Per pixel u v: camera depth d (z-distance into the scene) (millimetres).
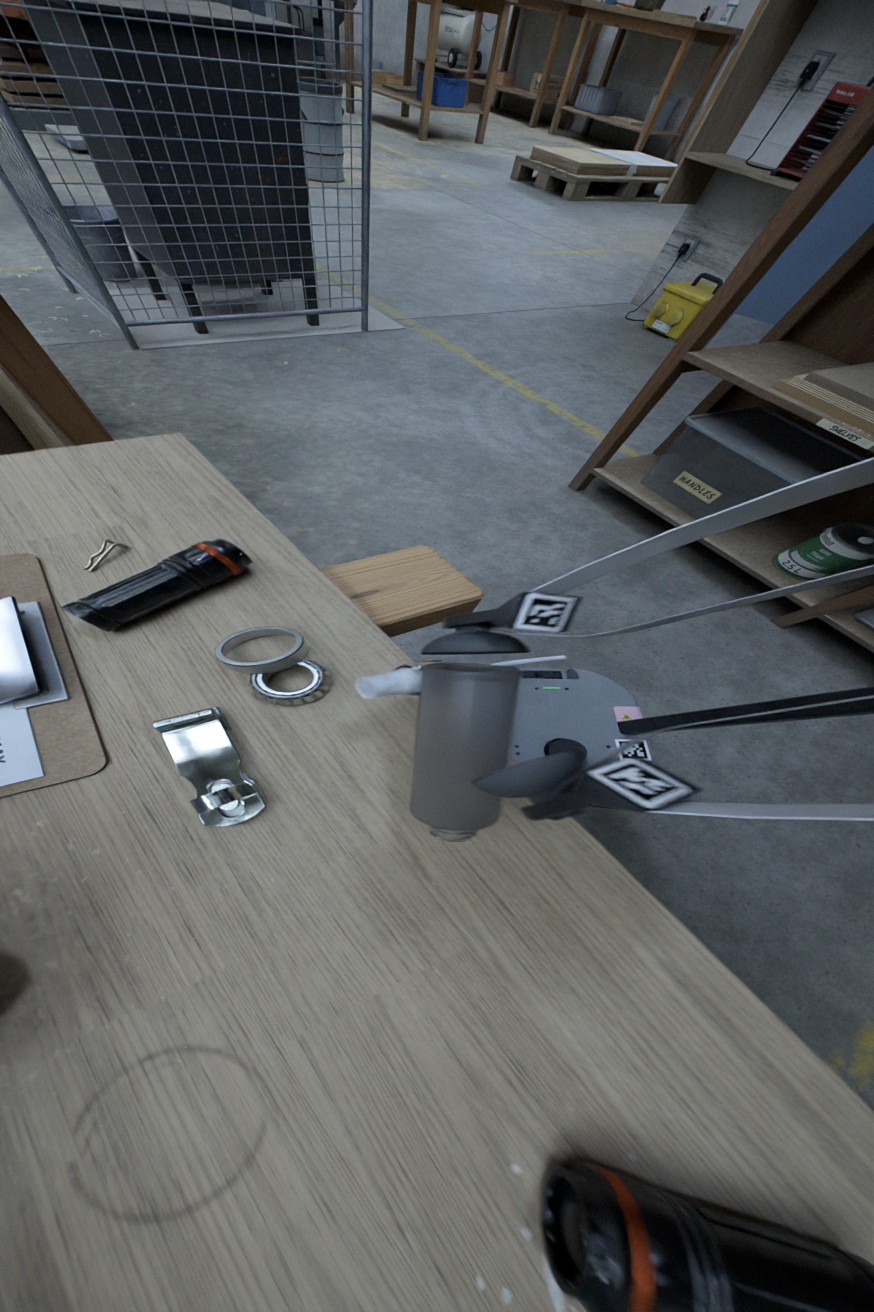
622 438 1182
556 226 2921
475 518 1295
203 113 1171
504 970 177
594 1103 159
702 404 1201
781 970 752
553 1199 141
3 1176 137
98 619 222
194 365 1593
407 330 1903
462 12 4673
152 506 297
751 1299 121
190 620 252
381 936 180
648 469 1321
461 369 1765
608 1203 131
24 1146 141
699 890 808
